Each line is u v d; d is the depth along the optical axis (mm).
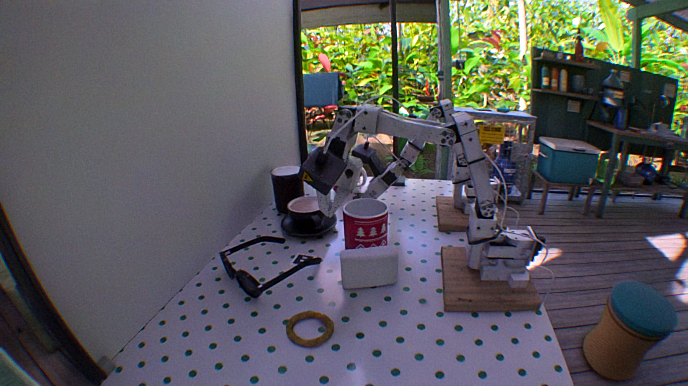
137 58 298
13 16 123
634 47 1874
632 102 2023
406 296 410
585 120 2266
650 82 1868
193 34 401
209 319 355
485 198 354
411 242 557
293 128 872
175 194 409
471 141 335
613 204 2254
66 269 206
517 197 2410
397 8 2472
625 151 2082
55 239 196
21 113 152
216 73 486
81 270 227
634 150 2180
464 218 600
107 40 241
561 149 1997
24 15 132
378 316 374
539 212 2247
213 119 496
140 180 334
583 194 2572
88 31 210
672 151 1965
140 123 325
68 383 681
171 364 265
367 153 651
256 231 613
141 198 336
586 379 745
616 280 1249
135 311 305
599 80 2083
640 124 2064
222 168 538
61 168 206
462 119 330
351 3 2509
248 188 640
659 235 1562
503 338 304
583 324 1031
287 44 771
